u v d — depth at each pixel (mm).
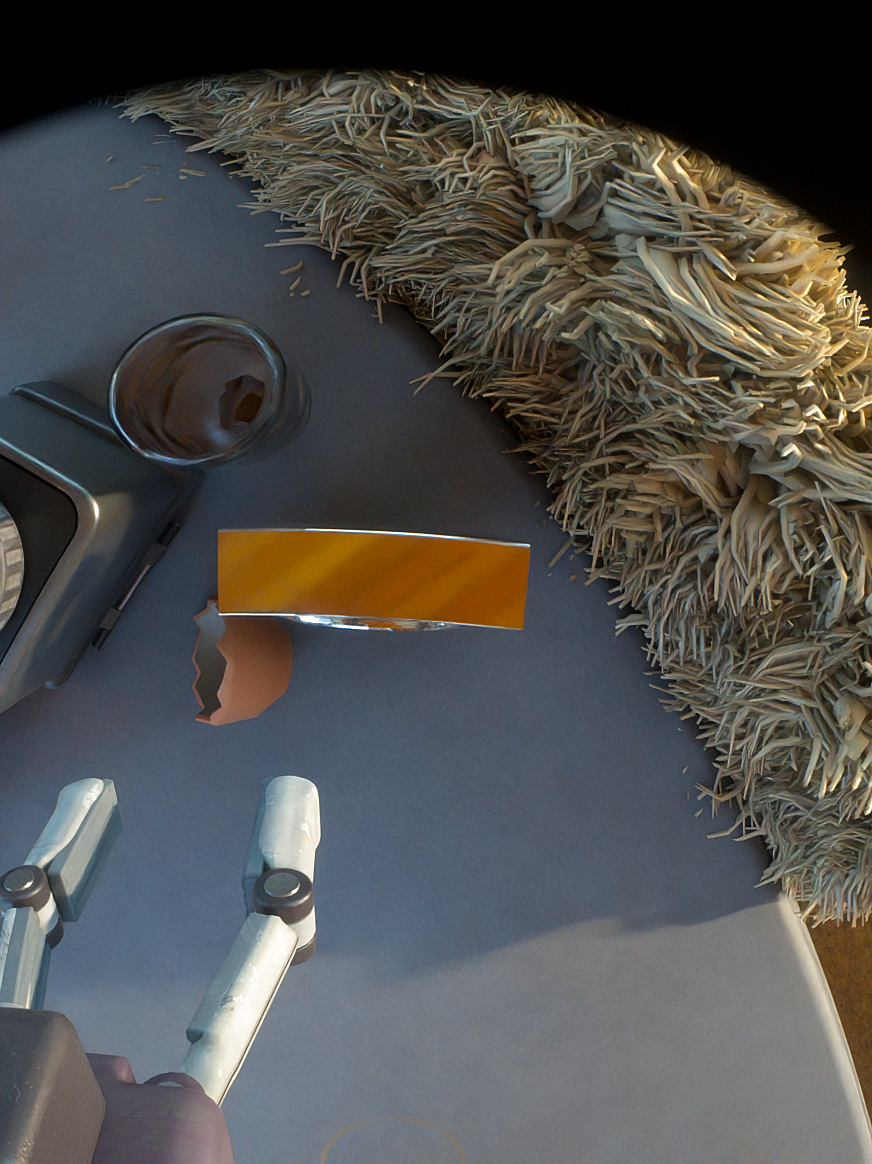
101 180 159
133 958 343
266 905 154
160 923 332
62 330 197
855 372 137
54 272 183
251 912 169
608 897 309
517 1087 370
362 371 207
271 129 131
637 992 334
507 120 104
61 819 178
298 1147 403
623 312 126
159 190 164
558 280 137
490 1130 387
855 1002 1234
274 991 150
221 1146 113
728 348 137
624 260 131
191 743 287
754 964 321
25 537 171
